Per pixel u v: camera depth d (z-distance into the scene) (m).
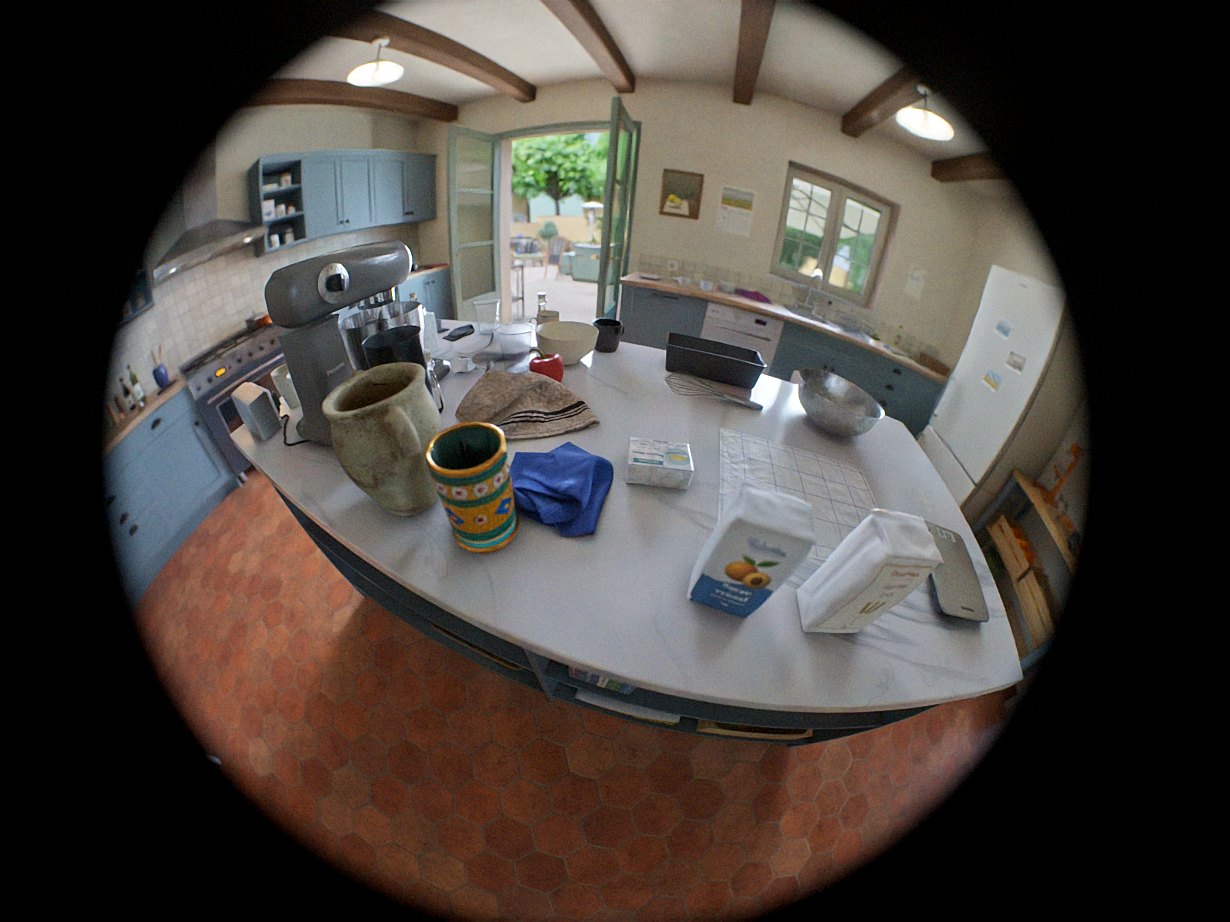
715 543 0.276
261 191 0.924
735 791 0.607
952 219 1.136
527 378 0.617
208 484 1.098
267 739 0.441
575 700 0.800
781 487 0.500
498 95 1.758
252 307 1.441
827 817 0.425
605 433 0.589
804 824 0.434
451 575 0.341
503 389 0.597
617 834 0.514
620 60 1.147
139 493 0.537
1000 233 0.752
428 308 2.925
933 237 1.350
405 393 0.305
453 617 0.660
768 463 0.550
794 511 0.249
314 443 0.502
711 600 0.318
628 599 0.339
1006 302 0.671
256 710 0.507
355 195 1.721
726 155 1.746
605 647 0.293
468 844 0.426
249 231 0.948
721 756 0.722
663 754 0.746
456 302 2.596
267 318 1.366
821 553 0.389
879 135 1.064
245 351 1.227
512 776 0.657
